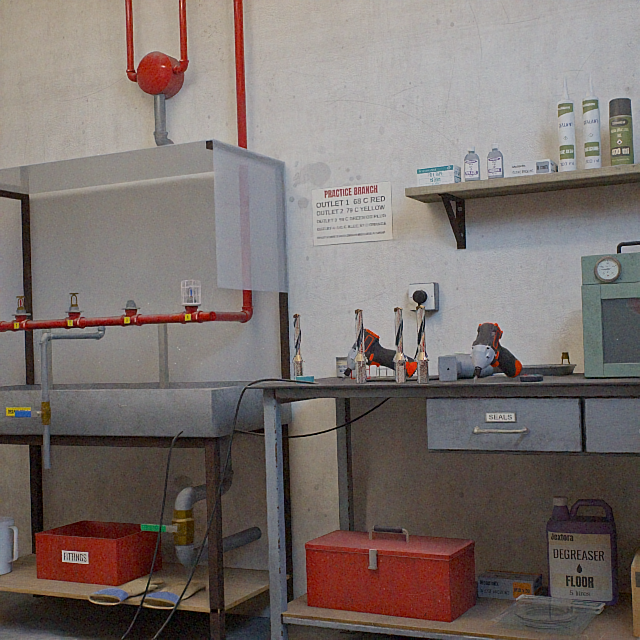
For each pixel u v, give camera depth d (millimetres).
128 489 3783
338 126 3399
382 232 3325
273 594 2848
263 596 3524
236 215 3576
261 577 3384
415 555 2731
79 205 3890
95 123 3856
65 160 3921
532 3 3106
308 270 3448
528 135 3111
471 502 3189
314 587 2888
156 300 3728
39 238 3978
